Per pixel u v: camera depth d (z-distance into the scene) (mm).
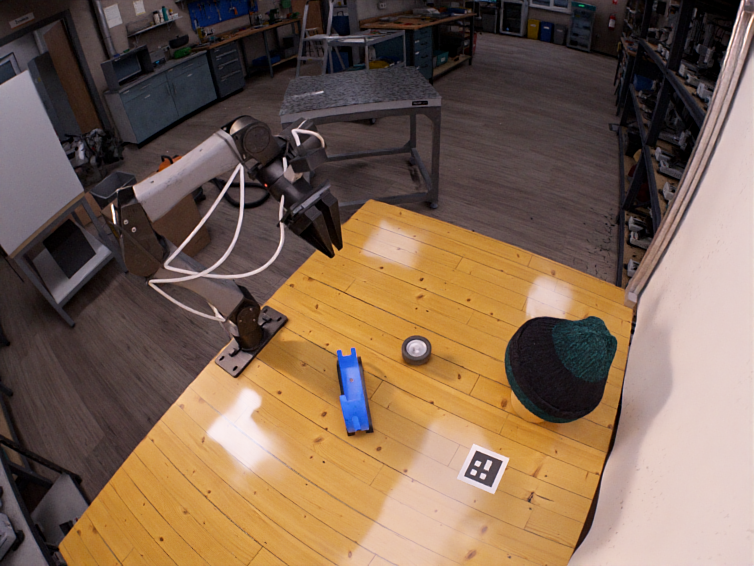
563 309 807
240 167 515
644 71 3153
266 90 4690
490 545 486
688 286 486
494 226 2271
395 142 3129
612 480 489
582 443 588
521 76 4692
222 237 2368
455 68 4916
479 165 2798
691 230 546
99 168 3240
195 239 2223
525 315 805
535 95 4070
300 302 871
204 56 3970
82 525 479
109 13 2895
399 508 547
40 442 1321
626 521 373
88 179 3292
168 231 2003
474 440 622
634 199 2073
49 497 1040
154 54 3591
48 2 2165
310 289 898
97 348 1768
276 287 2020
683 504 266
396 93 1896
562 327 503
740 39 313
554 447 592
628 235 1978
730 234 366
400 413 671
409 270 922
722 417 269
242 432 652
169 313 1931
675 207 592
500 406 663
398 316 827
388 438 638
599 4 5997
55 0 2222
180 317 1907
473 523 517
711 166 484
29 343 1796
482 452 604
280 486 579
